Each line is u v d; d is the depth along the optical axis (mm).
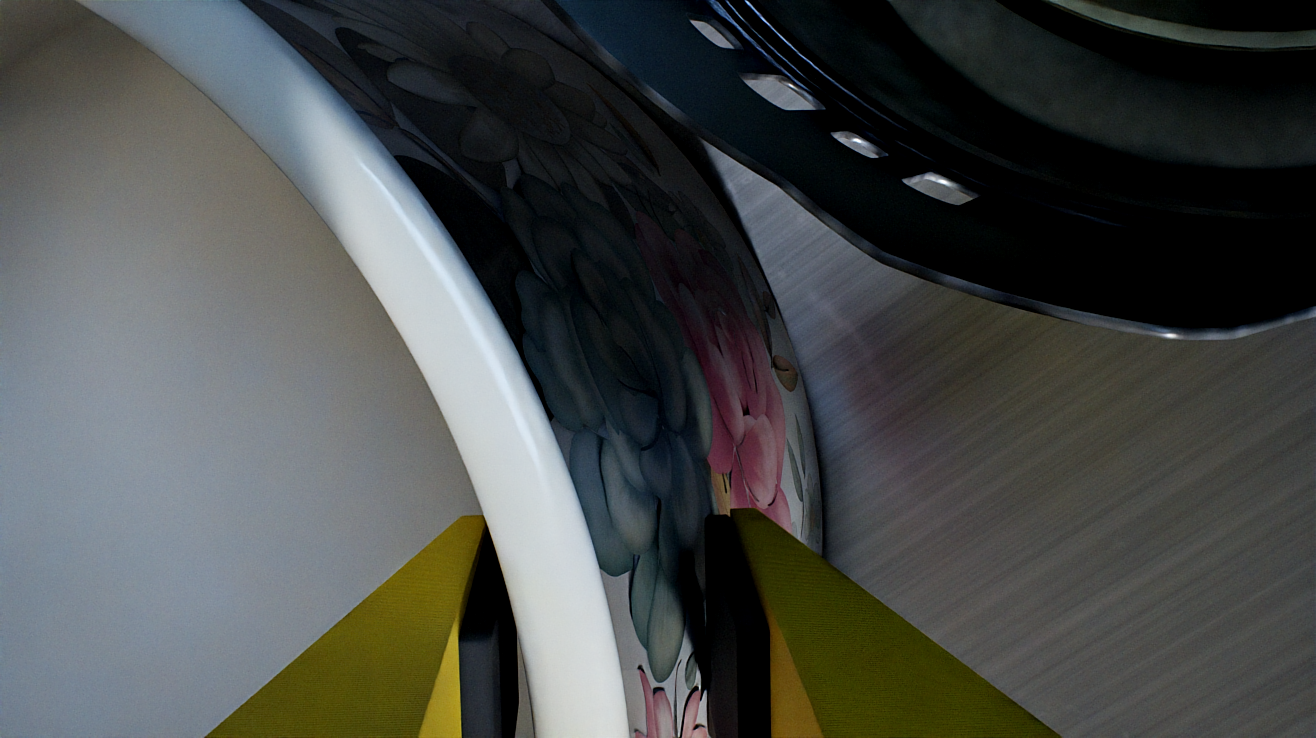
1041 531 185
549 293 130
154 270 207
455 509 199
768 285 190
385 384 200
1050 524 185
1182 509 181
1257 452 178
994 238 92
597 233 147
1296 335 175
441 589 116
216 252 204
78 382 211
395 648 102
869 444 189
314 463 204
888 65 158
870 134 118
